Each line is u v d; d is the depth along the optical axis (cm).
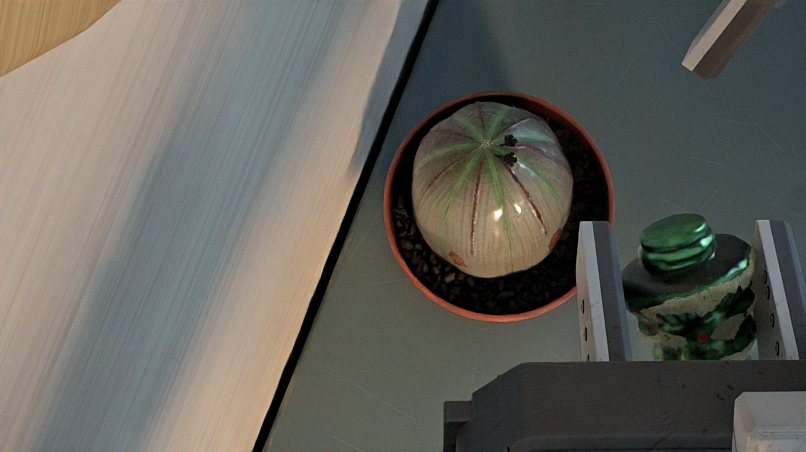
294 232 71.5
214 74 45.9
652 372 50.2
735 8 51.5
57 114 33.6
